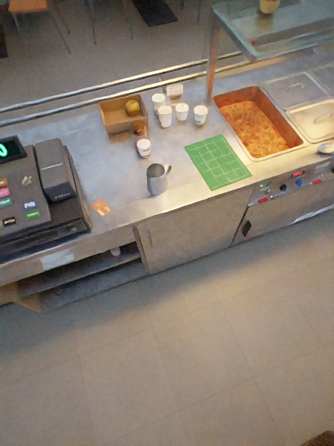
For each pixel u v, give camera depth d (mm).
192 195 1232
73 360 1734
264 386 1650
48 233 1064
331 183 1683
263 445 1518
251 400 1617
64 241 1134
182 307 1881
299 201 1691
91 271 1574
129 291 1939
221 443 1525
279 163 1312
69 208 1086
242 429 1553
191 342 1774
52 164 1065
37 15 3740
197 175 1285
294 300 1890
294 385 1650
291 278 1964
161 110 1356
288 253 2055
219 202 1308
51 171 1048
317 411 1588
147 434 1549
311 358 1718
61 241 1135
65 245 1135
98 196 1238
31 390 1660
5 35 3517
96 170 1309
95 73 3130
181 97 1549
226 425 1563
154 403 1618
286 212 1773
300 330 1797
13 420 1592
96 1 3903
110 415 1594
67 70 3165
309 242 2095
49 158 1079
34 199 1051
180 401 1621
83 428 1567
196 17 3666
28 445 1537
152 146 1376
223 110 1610
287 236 2122
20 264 1138
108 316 1860
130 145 1381
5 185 1048
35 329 1826
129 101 1434
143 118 1379
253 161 1320
